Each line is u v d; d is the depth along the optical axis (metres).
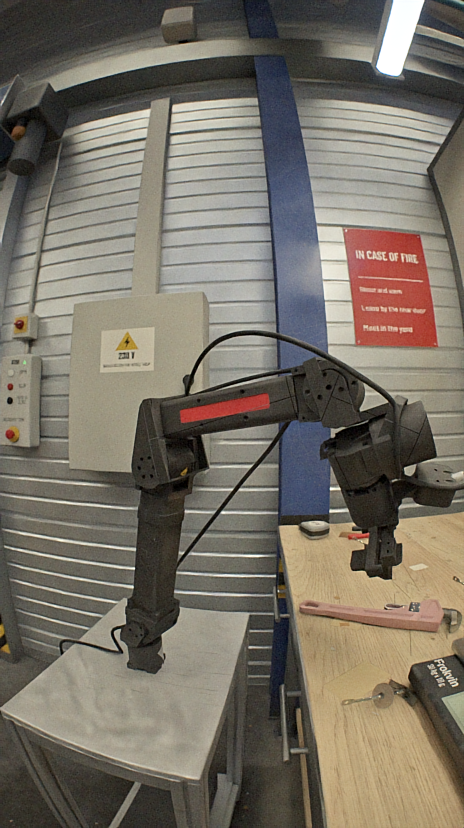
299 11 1.369
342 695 0.296
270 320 1.287
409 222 1.237
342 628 0.448
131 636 0.468
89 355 1.210
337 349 1.253
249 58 1.222
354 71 1.217
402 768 0.166
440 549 0.700
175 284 1.340
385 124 1.271
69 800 0.316
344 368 0.324
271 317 1.287
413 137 1.247
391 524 0.347
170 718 0.364
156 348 1.181
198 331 1.167
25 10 1.364
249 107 1.356
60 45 1.591
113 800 0.587
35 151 1.227
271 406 0.387
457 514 0.957
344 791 0.157
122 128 1.426
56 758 0.727
